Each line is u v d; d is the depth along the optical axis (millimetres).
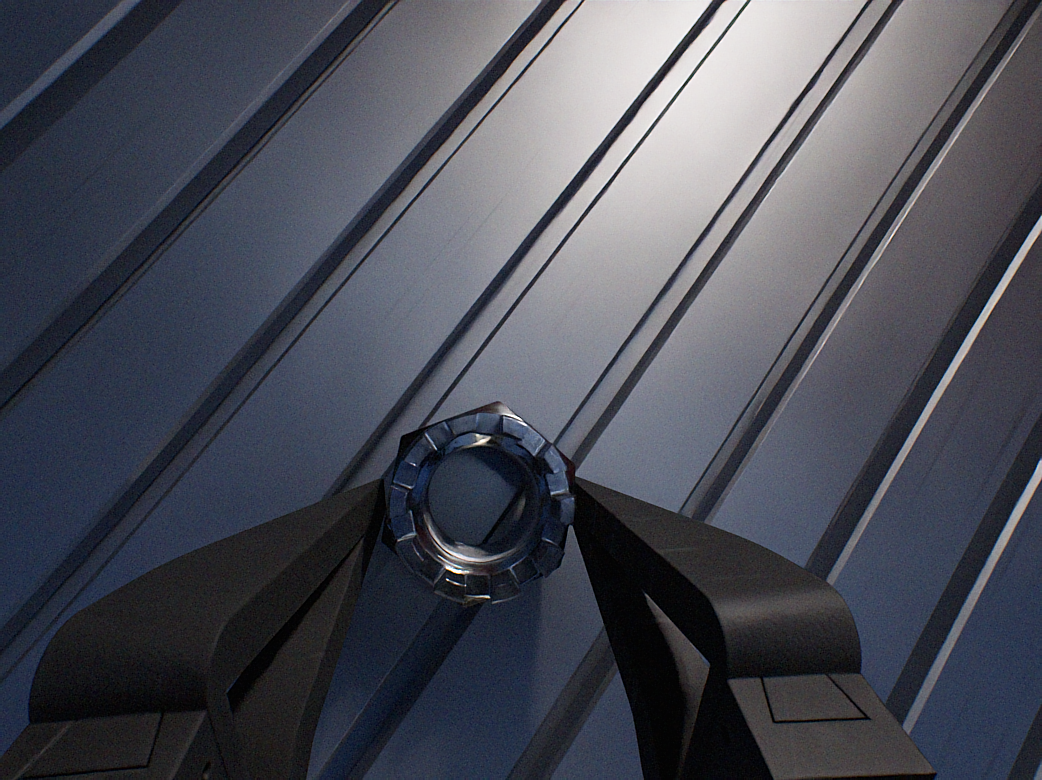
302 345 150
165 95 152
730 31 182
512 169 165
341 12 163
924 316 181
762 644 69
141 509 151
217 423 156
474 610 150
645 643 105
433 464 130
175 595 71
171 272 147
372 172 159
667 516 107
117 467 140
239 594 72
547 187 166
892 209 192
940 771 164
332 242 155
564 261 164
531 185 165
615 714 152
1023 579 175
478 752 145
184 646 63
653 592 90
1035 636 173
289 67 159
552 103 169
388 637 145
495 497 154
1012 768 175
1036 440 188
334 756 141
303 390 149
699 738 77
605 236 167
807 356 175
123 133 150
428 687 145
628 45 176
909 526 171
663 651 104
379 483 135
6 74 147
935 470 175
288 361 149
